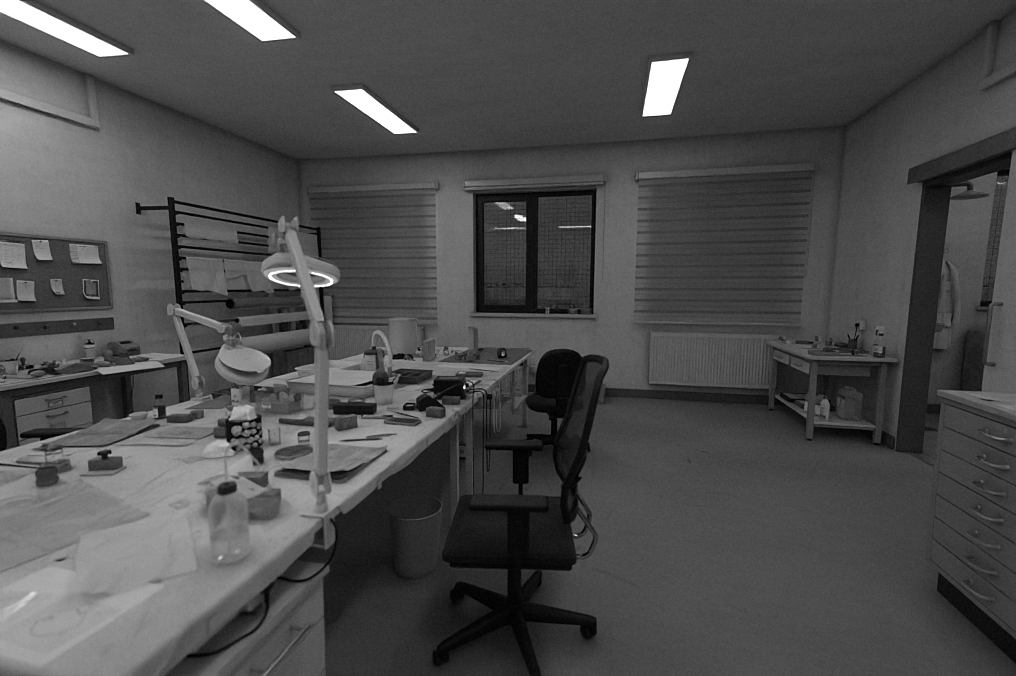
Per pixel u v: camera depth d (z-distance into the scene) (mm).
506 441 2102
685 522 2792
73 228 3884
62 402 3233
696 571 2319
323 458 1239
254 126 5154
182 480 1503
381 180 6291
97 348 4078
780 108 4607
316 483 1236
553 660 1769
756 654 1810
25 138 3578
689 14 3016
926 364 3910
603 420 4882
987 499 1878
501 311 6272
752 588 2196
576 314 5912
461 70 3776
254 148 5736
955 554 2038
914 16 3088
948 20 3144
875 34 3292
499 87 4093
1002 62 3112
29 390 3064
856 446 4144
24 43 3487
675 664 1757
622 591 2163
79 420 3337
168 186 4668
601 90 4155
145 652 809
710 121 4947
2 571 1042
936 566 2154
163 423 2114
